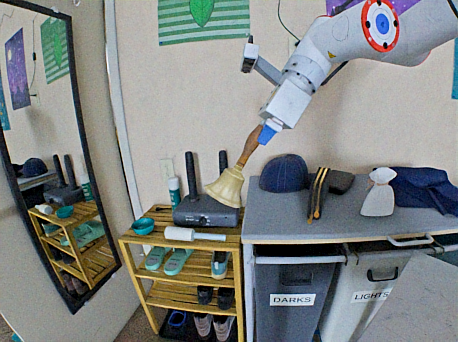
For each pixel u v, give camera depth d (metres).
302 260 0.512
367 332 0.258
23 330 0.473
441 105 0.752
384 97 0.788
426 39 0.227
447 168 0.830
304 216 0.554
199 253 0.965
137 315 1.062
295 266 0.567
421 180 0.634
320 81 0.350
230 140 0.937
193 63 0.852
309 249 0.895
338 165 0.907
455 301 0.261
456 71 0.693
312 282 0.581
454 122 0.762
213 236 0.734
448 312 0.247
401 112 0.795
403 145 0.836
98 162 0.883
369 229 0.460
